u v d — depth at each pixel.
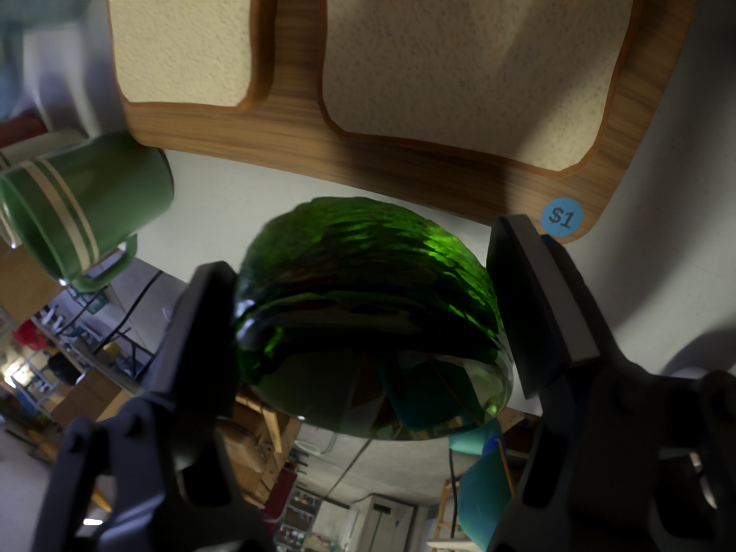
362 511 3.814
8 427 3.535
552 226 0.106
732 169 0.074
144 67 0.099
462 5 0.063
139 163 0.149
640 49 0.059
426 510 3.493
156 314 2.152
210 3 0.077
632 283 0.124
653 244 0.109
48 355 3.098
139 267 1.770
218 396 0.060
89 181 0.120
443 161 0.106
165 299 1.908
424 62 0.076
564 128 0.075
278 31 0.091
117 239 0.150
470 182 0.108
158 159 0.161
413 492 3.144
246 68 0.091
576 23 0.055
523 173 0.099
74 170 0.113
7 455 2.575
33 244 0.130
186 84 0.101
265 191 0.162
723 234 0.090
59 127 0.181
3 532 1.179
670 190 0.092
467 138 0.087
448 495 2.875
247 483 1.450
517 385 0.199
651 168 0.091
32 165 0.096
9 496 1.762
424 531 3.223
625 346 0.148
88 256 0.130
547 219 0.106
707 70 0.060
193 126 0.127
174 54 0.093
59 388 3.294
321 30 0.078
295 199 0.159
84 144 0.124
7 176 0.085
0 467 2.109
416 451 2.171
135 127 0.137
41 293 0.998
